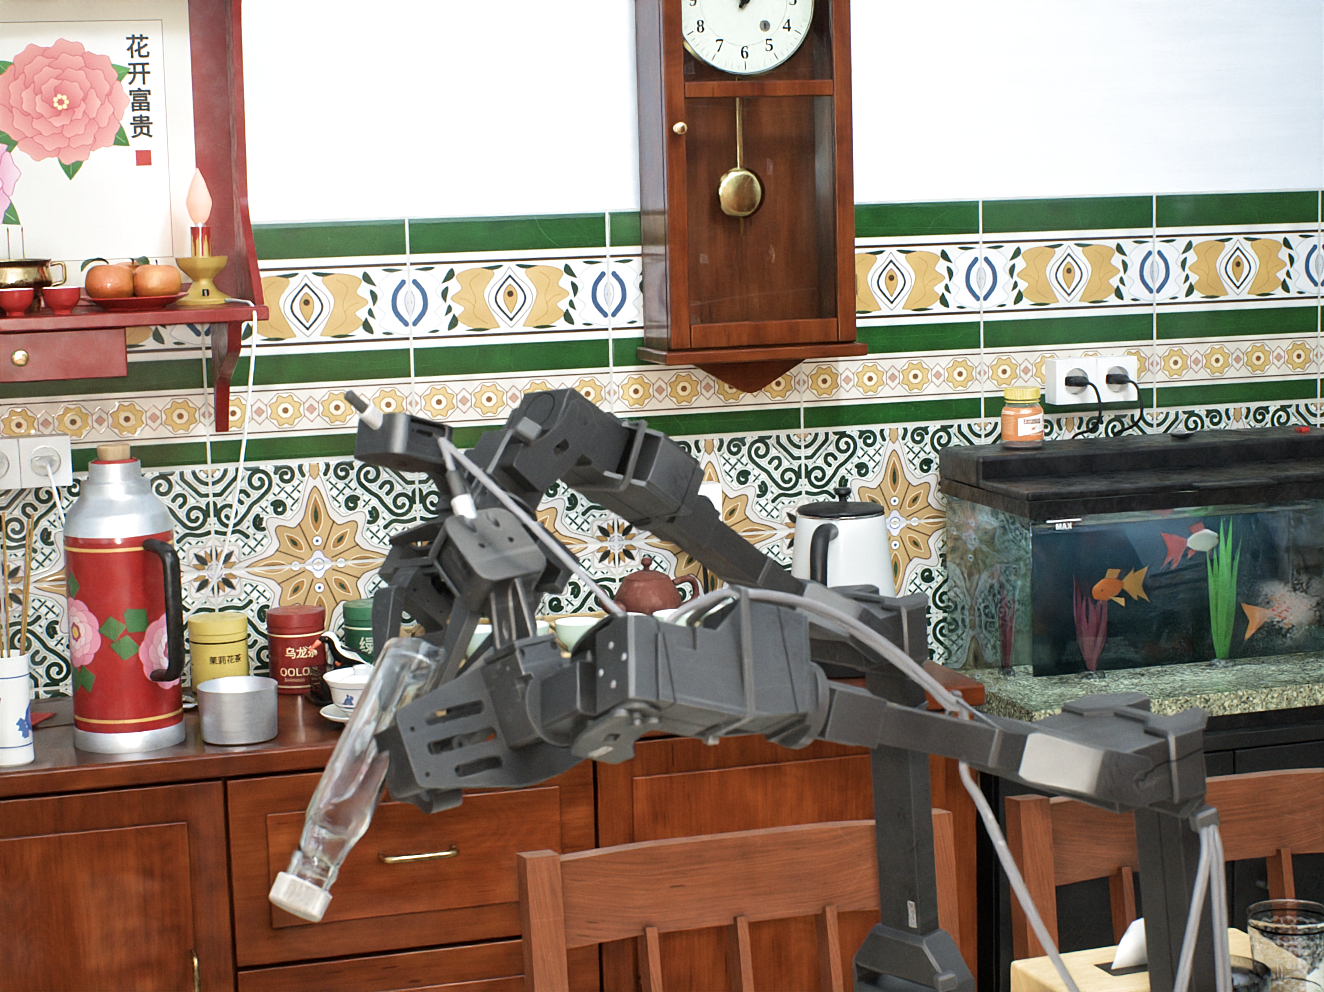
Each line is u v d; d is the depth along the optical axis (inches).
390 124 135.19
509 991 124.70
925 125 144.12
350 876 121.61
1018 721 54.99
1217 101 149.34
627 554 141.66
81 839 117.59
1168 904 57.45
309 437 135.62
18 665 117.08
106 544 118.38
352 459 136.45
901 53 143.17
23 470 129.90
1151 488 135.78
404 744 50.83
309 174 134.25
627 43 138.44
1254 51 149.66
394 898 122.39
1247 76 149.73
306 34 133.30
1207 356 150.80
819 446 144.24
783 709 50.58
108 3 129.19
